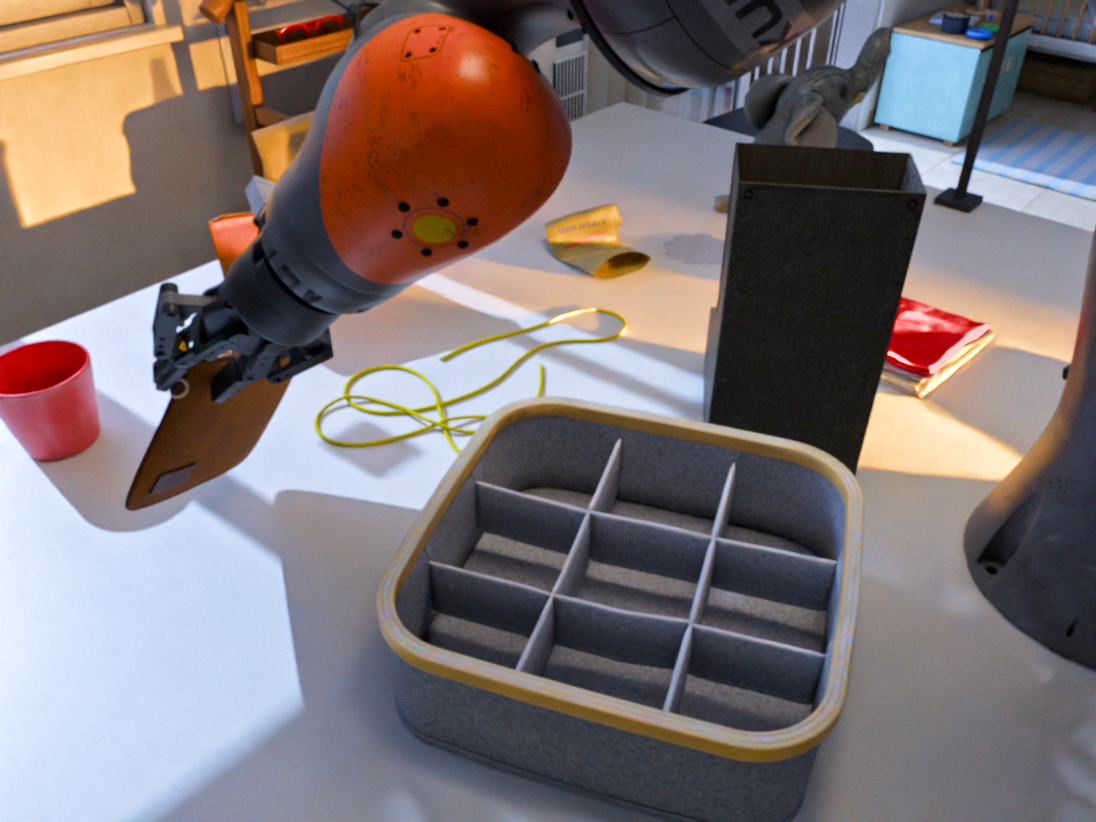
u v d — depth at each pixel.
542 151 0.478
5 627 0.774
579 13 0.430
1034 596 0.758
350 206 0.499
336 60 1.836
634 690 0.719
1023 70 4.263
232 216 1.122
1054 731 0.692
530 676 0.600
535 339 1.149
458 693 0.633
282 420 1.013
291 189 0.531
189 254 1.768
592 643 0.716
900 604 0.796
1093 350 0.697
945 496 0.910
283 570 0.830
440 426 0.992
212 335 0.630
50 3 1.463
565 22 0.519
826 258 0.781
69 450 0.952
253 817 0.638
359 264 0.531
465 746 0.669
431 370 1.093
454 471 0.768
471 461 0.785
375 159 0.474
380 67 0.471
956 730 0.693
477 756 0.669
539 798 0.650
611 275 1.283
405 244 0.512
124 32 1.509
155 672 0.738
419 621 0.738
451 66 0.452
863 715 0.705
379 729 0.696
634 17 0.415
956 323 1.156
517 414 0.843
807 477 0.802
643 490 0.883
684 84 0.458
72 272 1.609
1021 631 0.771
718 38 0.416
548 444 0.880
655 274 1.288
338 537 0.864
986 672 0.737
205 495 0.912
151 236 1.694
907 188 0.806
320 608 0.793
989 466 0.947
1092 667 0.740
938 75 3.597
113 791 0.653
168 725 0.698
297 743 0.686
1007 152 3.650
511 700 0.616
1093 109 4.074
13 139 1.448
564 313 1.200
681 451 0.838
